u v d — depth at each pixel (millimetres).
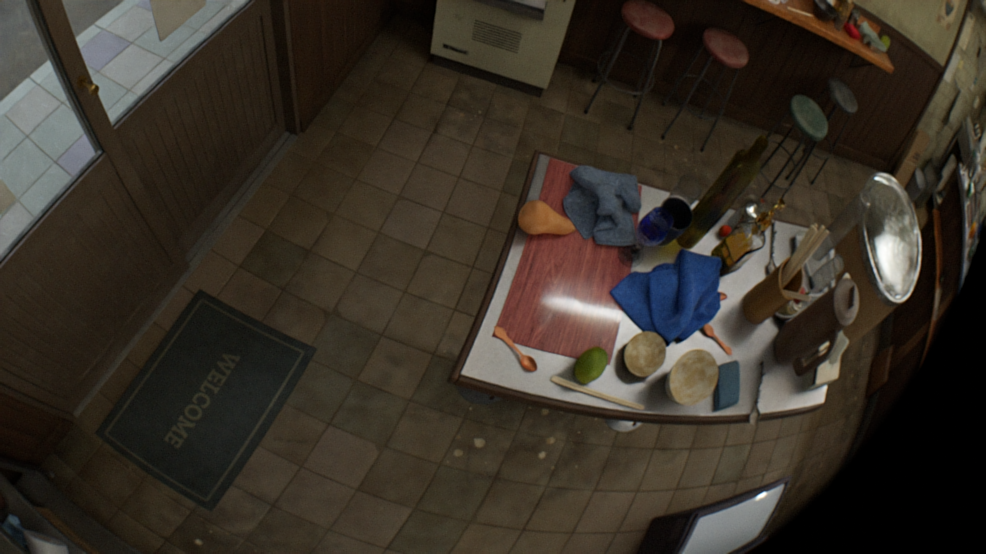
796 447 513
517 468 1001
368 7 2574
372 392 1290
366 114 2338
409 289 1623
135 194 1276
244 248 1742
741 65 1747
